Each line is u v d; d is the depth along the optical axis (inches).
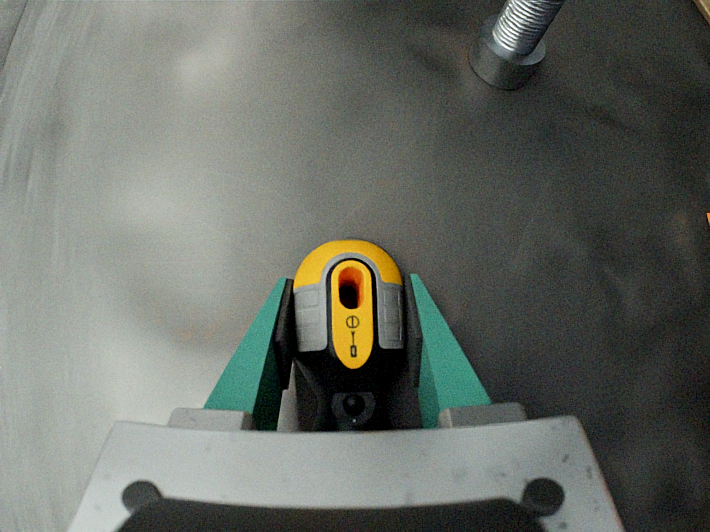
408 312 5.29
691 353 6.45
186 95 6.90
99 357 5.98
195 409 3.42
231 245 6.43
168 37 7.15
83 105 6.80
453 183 6.79
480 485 2.16
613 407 6.21
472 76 7.24
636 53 7.76
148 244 6.36
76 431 5.72
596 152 7.10
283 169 6.70
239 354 4.32
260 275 6.36
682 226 6.94
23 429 5.63
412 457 2.37
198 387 6.00
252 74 7.03
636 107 7.41
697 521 5.78
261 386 4.02
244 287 6.32
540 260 6.62
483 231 6.66
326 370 4.98
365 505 2.10
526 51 6.39
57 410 5.76
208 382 6.02
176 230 6.43
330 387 5.04
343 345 4.93
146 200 6.50
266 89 6.97
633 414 6.19
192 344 6.11
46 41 7.10
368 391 5.05
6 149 6.57
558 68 7.44
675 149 7.29
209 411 3.40
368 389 5.04
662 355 6.42
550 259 6.64
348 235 6.54
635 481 5.96
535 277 6.56
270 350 4.53
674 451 6.08
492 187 6.82
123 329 6.09
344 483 2.23
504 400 6.17
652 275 6.70
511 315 6.43
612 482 5.95
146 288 6.23
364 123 6.92
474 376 3.92
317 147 6.80
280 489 2.20
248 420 3.38
